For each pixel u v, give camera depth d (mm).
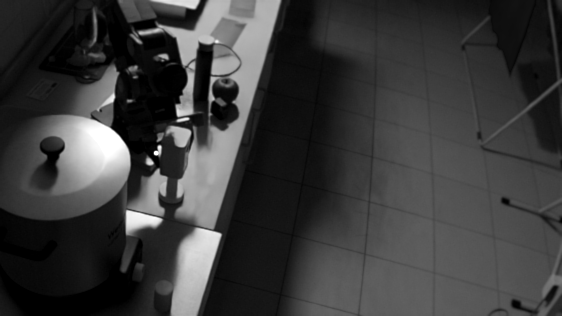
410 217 2604
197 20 1876
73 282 1133
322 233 2543
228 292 2359
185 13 1903
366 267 2433
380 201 2661
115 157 1082
